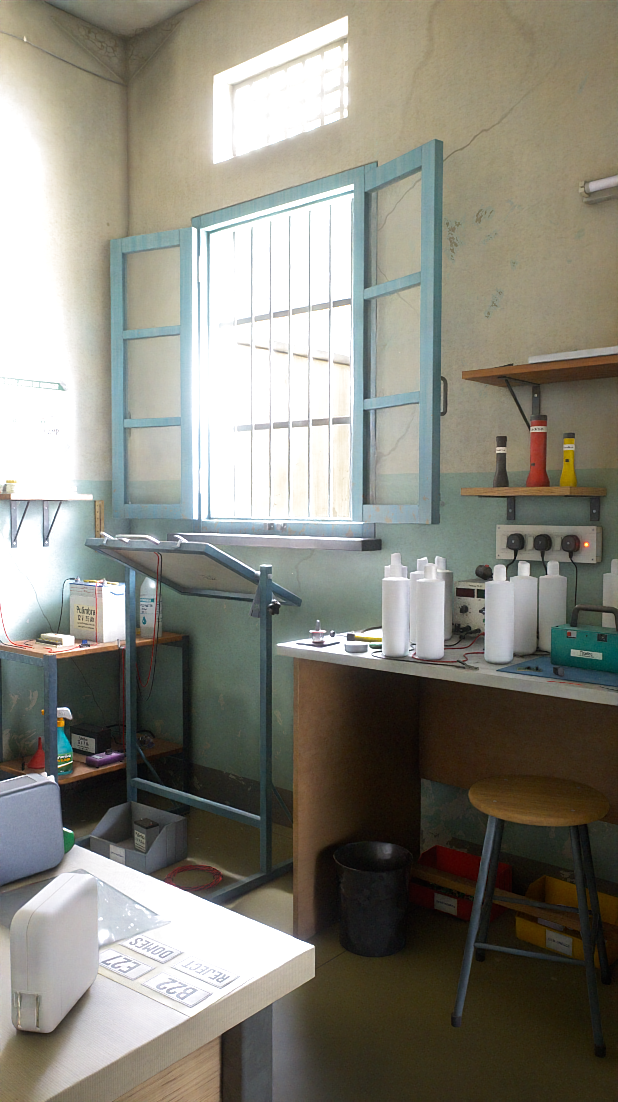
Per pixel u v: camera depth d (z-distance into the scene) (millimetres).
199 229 3247
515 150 2425
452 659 2001
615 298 2262
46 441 3268
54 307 3275
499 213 2463
